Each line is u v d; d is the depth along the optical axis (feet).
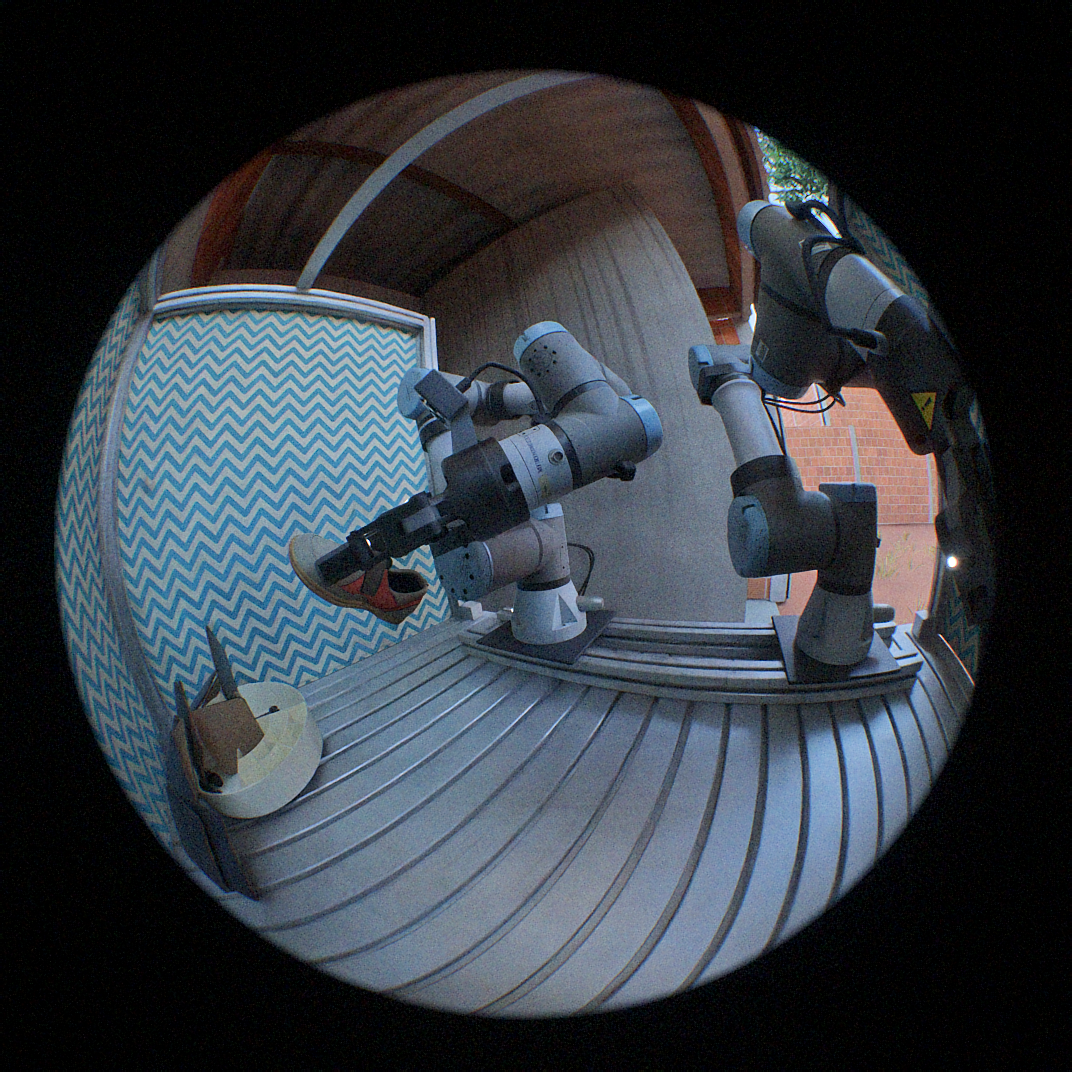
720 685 0.903
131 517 0.471
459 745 0.961
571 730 0.988
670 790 0.605
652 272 2.423
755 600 7.021
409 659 1.734
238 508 1.113
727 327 5.676
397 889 0.322
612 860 0.420
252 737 0.606
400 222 3.042
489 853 0.487
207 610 0.916
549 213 2.781
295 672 1.334
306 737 0.734
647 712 1.007
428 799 0.698
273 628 1.262
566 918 0.260
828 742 0.451
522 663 1.475
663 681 1.045
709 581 2.997
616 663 1.188
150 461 0.561
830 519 0.628
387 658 1.760
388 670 1.600
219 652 0.714
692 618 3.185
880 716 0.349
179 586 0.771
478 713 1.161
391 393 1.950
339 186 1.397
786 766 0.481
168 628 0.668
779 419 5.690
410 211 2.800
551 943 0.184
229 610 1.038
